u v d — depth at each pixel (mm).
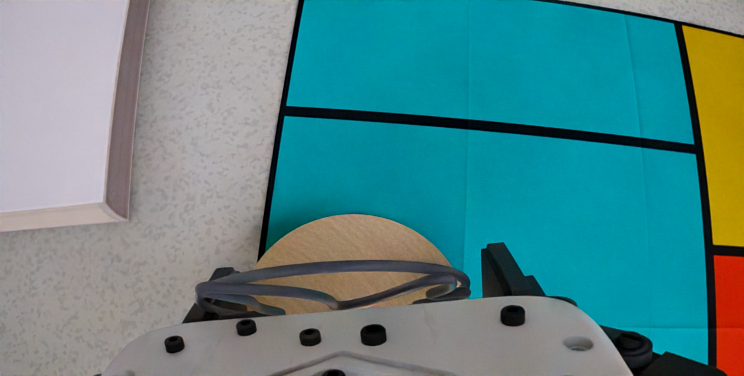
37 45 247
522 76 269
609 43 275
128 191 247
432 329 110
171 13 283
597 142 258
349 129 260
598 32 277
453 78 268
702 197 249
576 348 102
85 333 232
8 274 240
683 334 230
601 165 254
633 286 237
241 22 280
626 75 270
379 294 141
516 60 271
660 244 243
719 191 250
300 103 264
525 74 269
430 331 109
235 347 110
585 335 103
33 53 246
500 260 171
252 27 279
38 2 256
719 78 270
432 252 211
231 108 265
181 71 272
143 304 236
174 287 239
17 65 244
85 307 236
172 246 245
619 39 276
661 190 251
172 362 106
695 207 248
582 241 243
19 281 239
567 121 261
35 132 232
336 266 121
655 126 261
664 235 244
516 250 242
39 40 248
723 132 260
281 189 251
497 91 266
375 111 263
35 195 223
